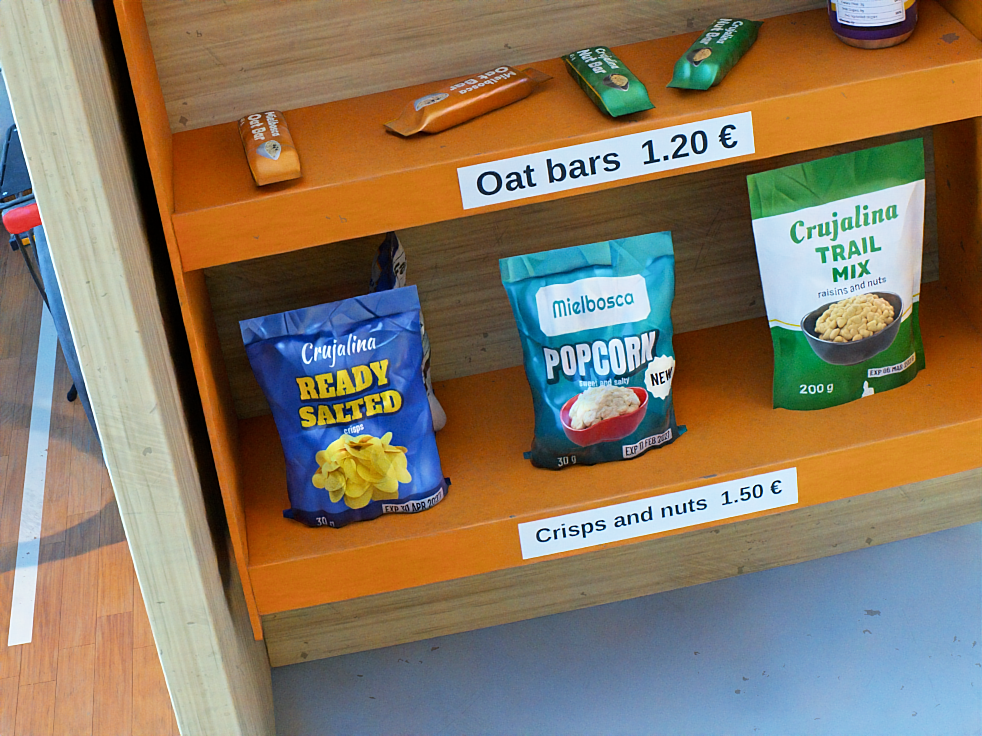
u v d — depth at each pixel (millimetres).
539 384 1367
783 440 1362
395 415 1353
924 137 1452
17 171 3288
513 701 1558
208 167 1377
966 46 1290
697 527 1341
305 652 1660
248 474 1482
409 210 1287
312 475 1373
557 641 1613
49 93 1089
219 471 1328
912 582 1565
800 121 1260
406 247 1492
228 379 1541
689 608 1610
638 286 1337
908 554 1600
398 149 1335
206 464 1428
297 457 1367
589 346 1348
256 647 1559
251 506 1442
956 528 1613
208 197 1331
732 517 1338
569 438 1367
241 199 1317
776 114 1257
